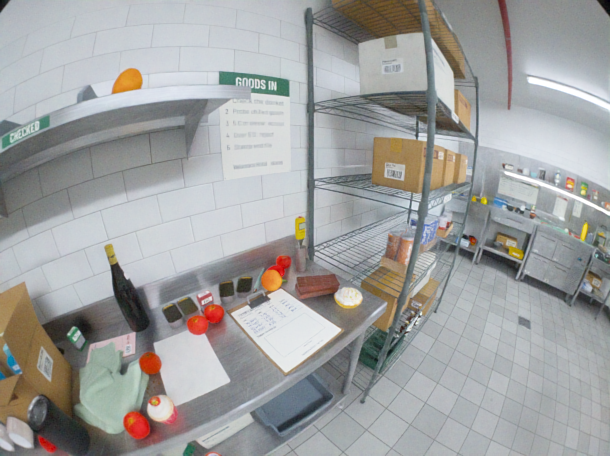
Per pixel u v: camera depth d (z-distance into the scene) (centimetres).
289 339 56.5
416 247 63.4
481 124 223.6
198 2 36.3
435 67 45.9
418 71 47.1
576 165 114.7
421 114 78.2
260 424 82.5
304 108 82.2
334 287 75.4
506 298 179.9
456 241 278.7
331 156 101.6
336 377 130.3
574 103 62.8
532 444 38.2
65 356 33.8
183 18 37.2
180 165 59.9
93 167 40.7
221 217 76.0
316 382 101.1
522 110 160.3
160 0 28.0
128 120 38.8
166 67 43.5
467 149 257.2
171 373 42.8
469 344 137.8
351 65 88.7
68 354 36.1
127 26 27.1
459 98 75.7
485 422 73.3
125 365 41.2
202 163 64.6
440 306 187.6
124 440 22.2
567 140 115.5
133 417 25.3
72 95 26.8
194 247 72.4
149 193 56.0
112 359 38.4
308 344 54.8
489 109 202.9
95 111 19.5
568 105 75.1
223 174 70.1
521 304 164.5
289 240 98.4
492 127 211.2
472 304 182.5
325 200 108.8
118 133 42.3
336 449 83.0
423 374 122.8
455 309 180.2
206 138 62.3
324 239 118.0
